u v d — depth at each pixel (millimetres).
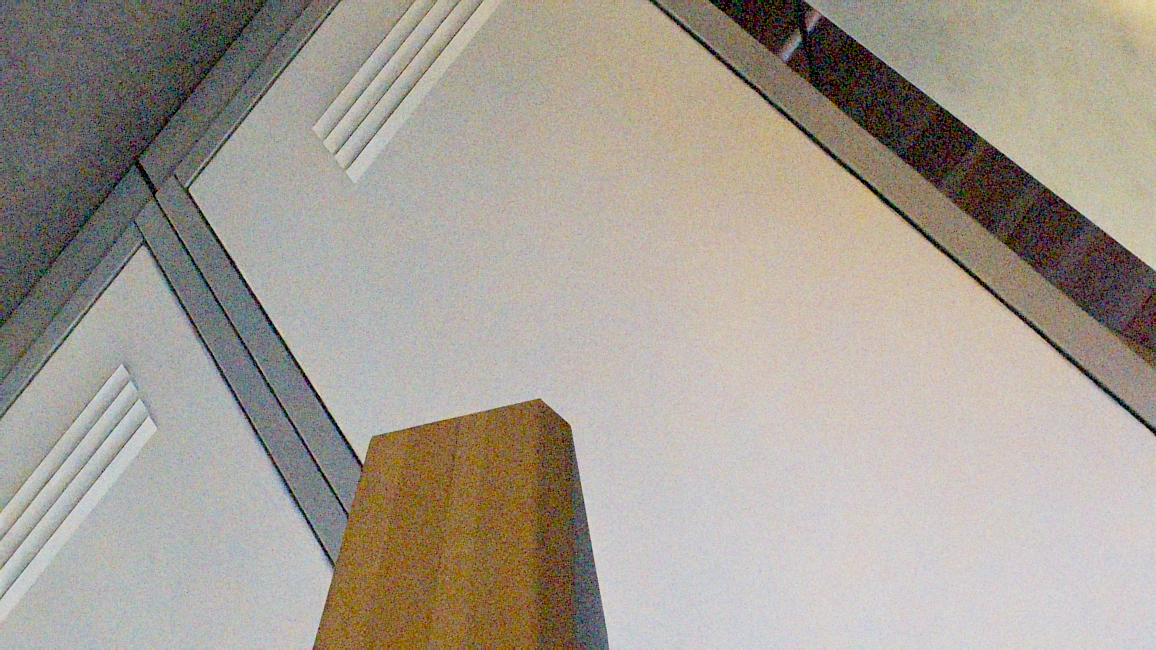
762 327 603
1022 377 542
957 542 527
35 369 811
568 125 701
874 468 554
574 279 660
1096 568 501
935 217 587
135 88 834
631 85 693
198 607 682
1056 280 1013
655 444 603
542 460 75
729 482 580
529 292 669
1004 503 525
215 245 784
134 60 823
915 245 586
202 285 775
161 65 839
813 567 549
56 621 721
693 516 581
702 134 660
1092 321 538
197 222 798
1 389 817
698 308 622
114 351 786
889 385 565
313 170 772
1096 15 100
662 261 641
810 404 578
